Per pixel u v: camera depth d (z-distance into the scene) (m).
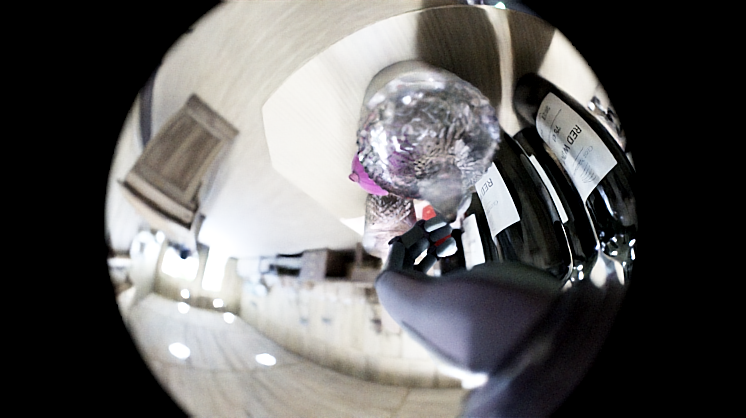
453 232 0.428
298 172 0.254
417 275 0.071
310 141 0.196
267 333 3.985
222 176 1.131
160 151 0.233
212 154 0.590
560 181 0.087
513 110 0.115
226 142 0.677
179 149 0.364
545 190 0.075
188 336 1.284
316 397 1.395
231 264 6.021
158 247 2.236
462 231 0.366
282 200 1.594
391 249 0.132
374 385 1.973
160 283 1.995
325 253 3.124
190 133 0.412
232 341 2.482
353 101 0.146
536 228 0.072
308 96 0.134
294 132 0.179
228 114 0.594
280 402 0.996
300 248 3.414
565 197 0.081
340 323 3.064
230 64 0.303
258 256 5.148
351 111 0.158
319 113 0.157
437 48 0.080
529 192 0.081
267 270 4.311
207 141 0.546
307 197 1.548
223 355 1.569
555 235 0.059
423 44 0.079
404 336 2.378
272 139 0.184
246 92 0.510
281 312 4.062
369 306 2.963
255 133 0.797
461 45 0.069
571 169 0.055
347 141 0.200
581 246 0.057
